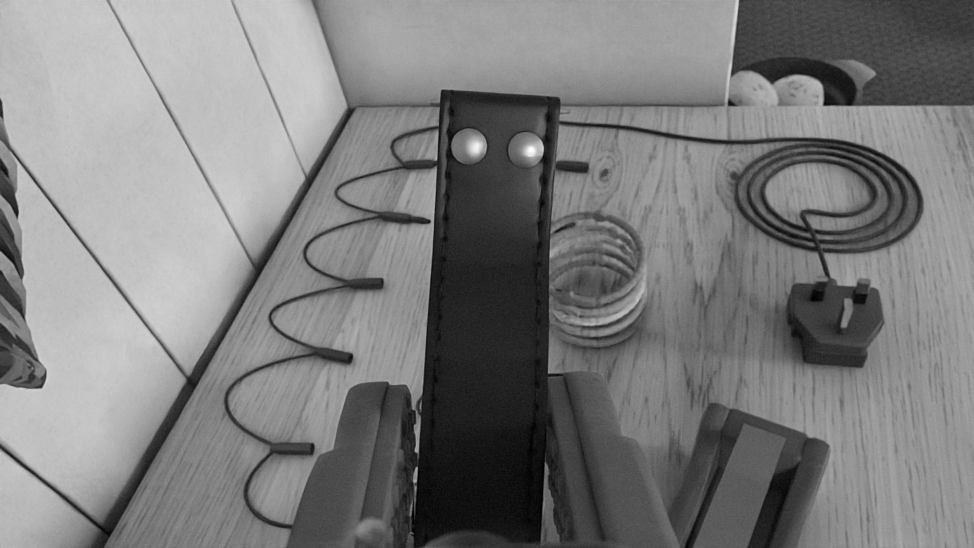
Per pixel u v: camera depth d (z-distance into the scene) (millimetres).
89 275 411
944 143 535
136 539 419
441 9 610
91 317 414
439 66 652
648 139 593
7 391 365
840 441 392
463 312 119
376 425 114
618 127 607
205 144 502
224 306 535
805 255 484
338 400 464
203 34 492
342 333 502
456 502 113
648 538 88
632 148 588
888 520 360
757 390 421
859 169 526
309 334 506
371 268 541
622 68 612
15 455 373
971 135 536
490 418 115
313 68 637
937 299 444
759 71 1662
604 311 433
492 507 114
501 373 116
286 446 437
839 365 418
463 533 56
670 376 437
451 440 114
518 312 119
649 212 535
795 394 415
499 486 114
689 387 429
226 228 531
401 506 108
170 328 480
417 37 635
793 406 410
